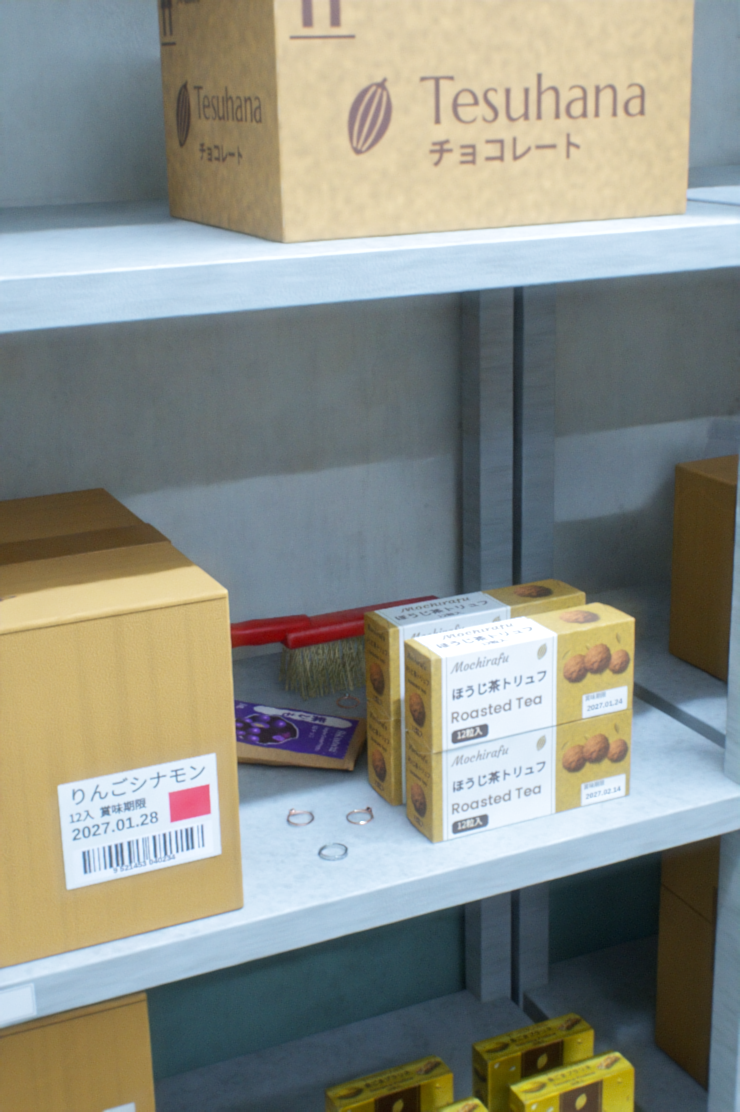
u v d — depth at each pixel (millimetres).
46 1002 968
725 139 1576
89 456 1376
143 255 926
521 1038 1294
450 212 1010
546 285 1465
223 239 1001
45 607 940
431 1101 1250
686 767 1220
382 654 1141
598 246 998
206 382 1405
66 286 859
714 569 1370
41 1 1261
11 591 970
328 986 1635
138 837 982
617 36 1029
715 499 1354
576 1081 1238
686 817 1157
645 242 1013
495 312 1449
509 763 1120
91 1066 1044
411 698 1105
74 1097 1045
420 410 1506
